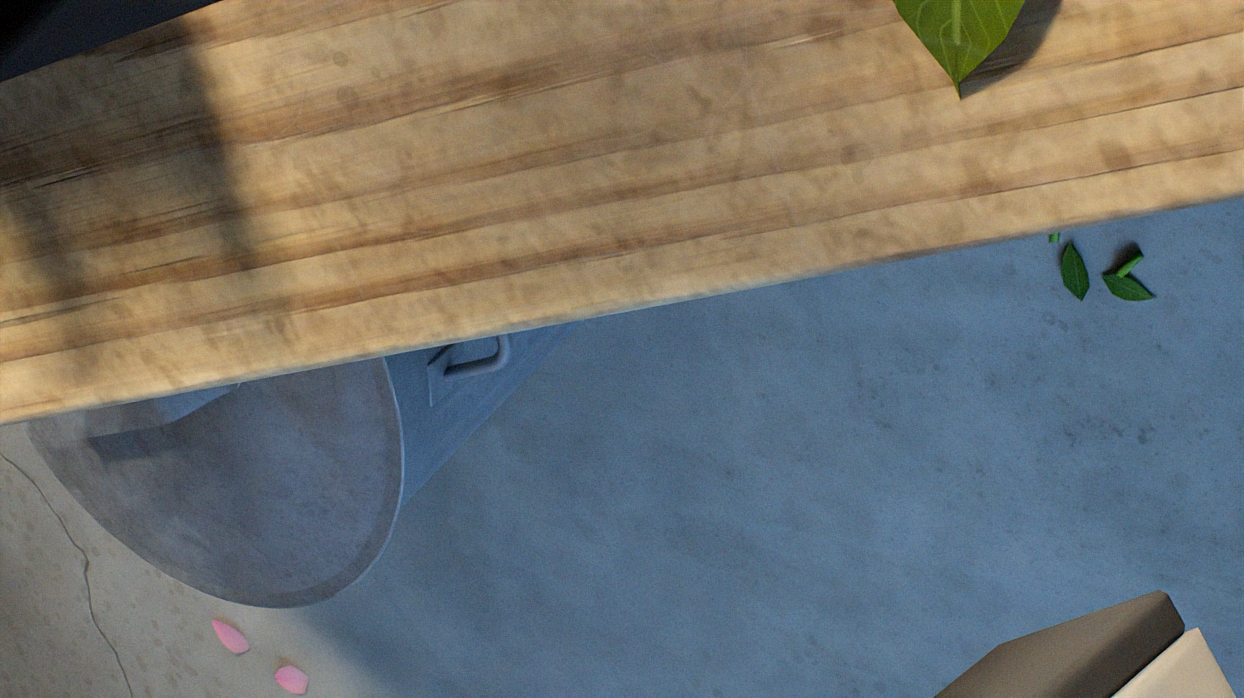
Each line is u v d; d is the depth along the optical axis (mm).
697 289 384
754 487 1639
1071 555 1527
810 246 368
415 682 1913
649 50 368
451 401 1415
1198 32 320
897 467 1568
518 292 403
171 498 1434
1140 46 325
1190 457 1449
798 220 367
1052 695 96
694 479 1665
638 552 1723
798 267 371
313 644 1958
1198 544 1474
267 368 444
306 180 418
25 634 2163
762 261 374
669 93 369
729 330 1591
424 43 390
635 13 366
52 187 453
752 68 359
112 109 435
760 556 1664
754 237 373
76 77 436
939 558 1583
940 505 1564
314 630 1950
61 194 453
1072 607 1544
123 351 463
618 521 1720
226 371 450
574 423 1700
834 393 1568
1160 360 1431
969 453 1533
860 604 1636
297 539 1410
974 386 1509
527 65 381
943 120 346
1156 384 1440
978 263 1467
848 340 1544
